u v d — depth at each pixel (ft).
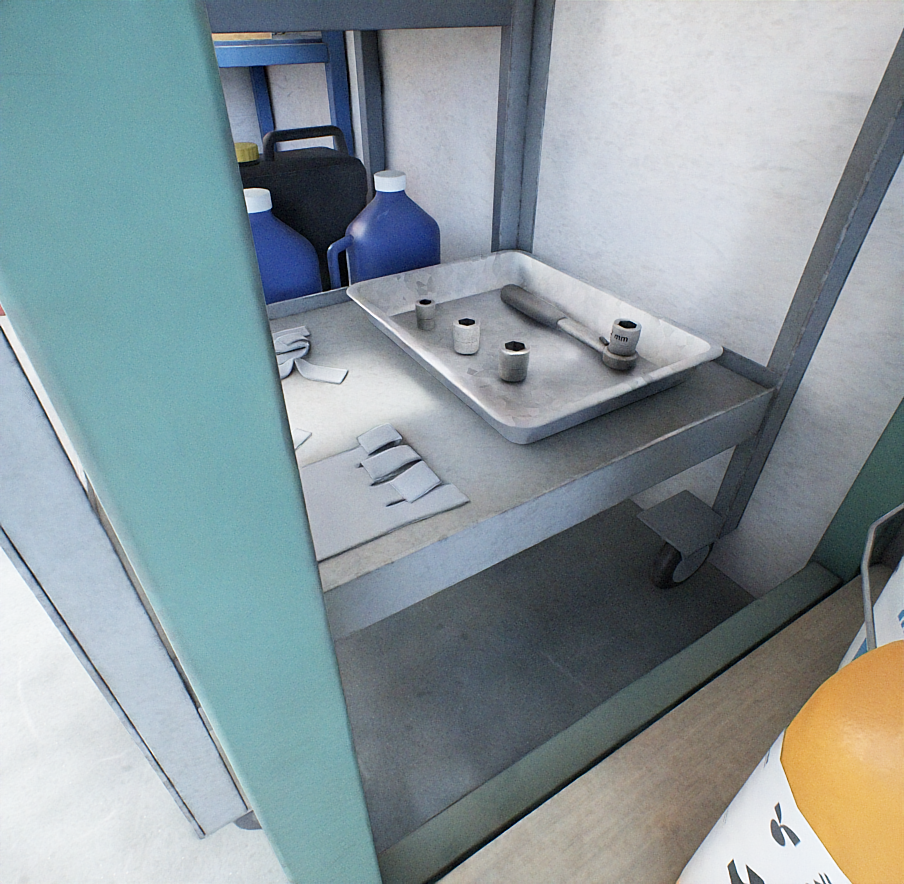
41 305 0.291
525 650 2.201
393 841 1.700
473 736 1.943
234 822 1.594
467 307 2.338
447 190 3.399
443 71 3.067
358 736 1.946
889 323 1.652
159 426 0.357
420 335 2.144
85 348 0.312
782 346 1.768
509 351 1.805
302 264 2.670
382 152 3.845
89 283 0.297
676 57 1.944
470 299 2.402
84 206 0.279
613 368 1.940
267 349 0.368
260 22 1.898
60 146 0.263
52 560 0.794
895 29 1.452
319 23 1.984
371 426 1.692
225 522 0.422
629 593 2.408
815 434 1.941
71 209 0.277
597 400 1.553
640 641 2.226
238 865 1.658
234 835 1.717
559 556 2.575
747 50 1.750
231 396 0.371
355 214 3.331
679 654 1.599
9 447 0.689
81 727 1.981
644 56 2.043
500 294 2.319
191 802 1.262
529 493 1.455
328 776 0.703
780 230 1.829
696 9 1.841
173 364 0.341
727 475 2.101
